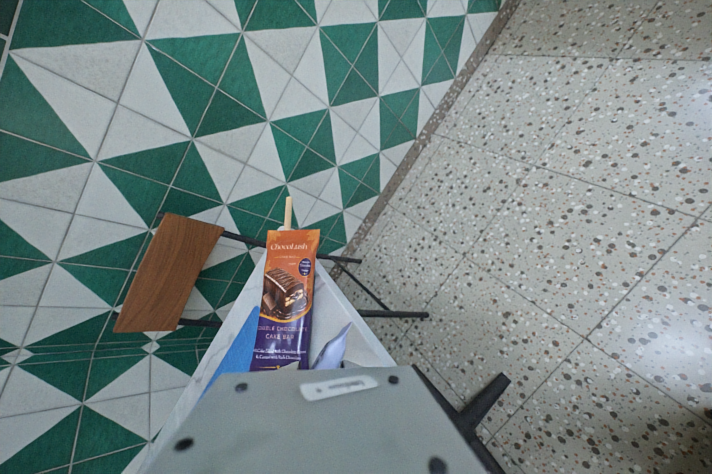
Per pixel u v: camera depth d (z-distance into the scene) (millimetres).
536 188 846
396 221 1186
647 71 739
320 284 327
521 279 806
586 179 765
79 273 679
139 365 844
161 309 751
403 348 1000
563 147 826
